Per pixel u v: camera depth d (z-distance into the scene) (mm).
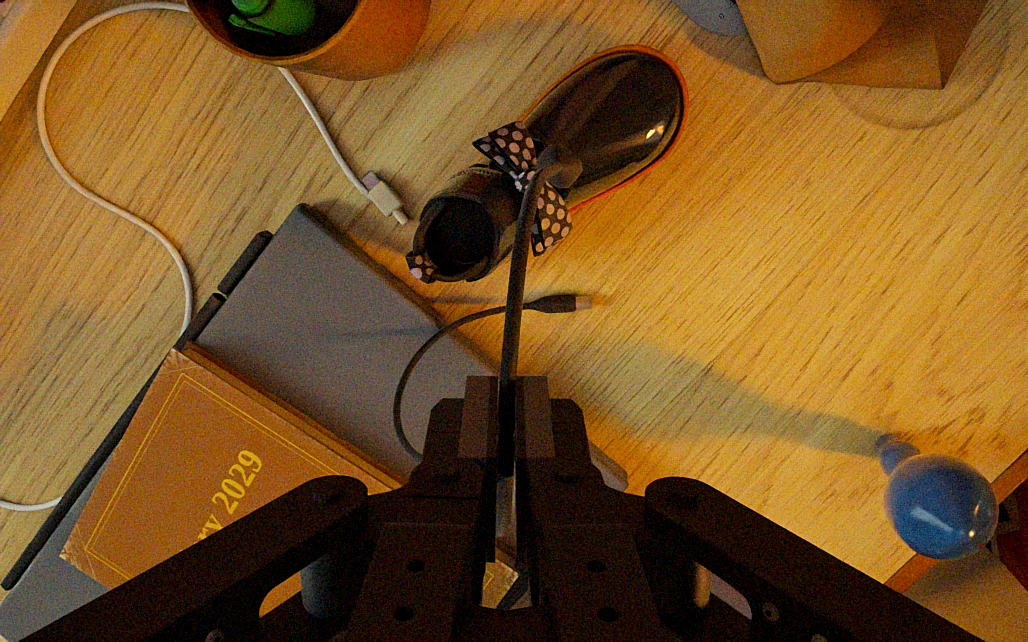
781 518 444
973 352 414
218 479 437
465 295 440
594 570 110
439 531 115
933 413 423
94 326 470
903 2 376
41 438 490
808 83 397
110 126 444
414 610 101
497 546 443
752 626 118
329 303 428
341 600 133
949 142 394
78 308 469
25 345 478
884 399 424
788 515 444
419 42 415
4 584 497
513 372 172
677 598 132
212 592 111
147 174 447
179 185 446
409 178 430
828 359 423
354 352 432
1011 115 388
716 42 398
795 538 123
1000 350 412
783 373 428
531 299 436
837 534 442
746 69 399
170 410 432
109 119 443
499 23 408
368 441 442
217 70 430
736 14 391
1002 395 416
